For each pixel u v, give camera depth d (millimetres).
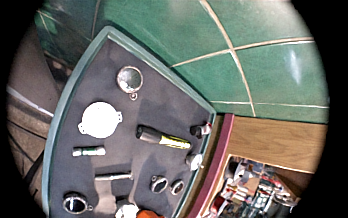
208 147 411
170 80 258
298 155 172
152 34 167
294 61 90
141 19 140
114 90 177
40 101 144
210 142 414
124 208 159
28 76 82
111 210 168
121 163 189
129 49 186
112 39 165
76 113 139
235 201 4152
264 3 57
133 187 205
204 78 247
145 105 219
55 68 554
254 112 304
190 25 128
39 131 492
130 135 201
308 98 120
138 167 213
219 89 266
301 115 176
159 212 259
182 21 126
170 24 137
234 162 348
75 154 127
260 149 274
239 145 334
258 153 274
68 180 123
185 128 302
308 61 72
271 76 142
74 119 137
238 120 373
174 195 296
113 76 174
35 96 119
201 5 94
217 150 370
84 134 147
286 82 131
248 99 248
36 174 204
